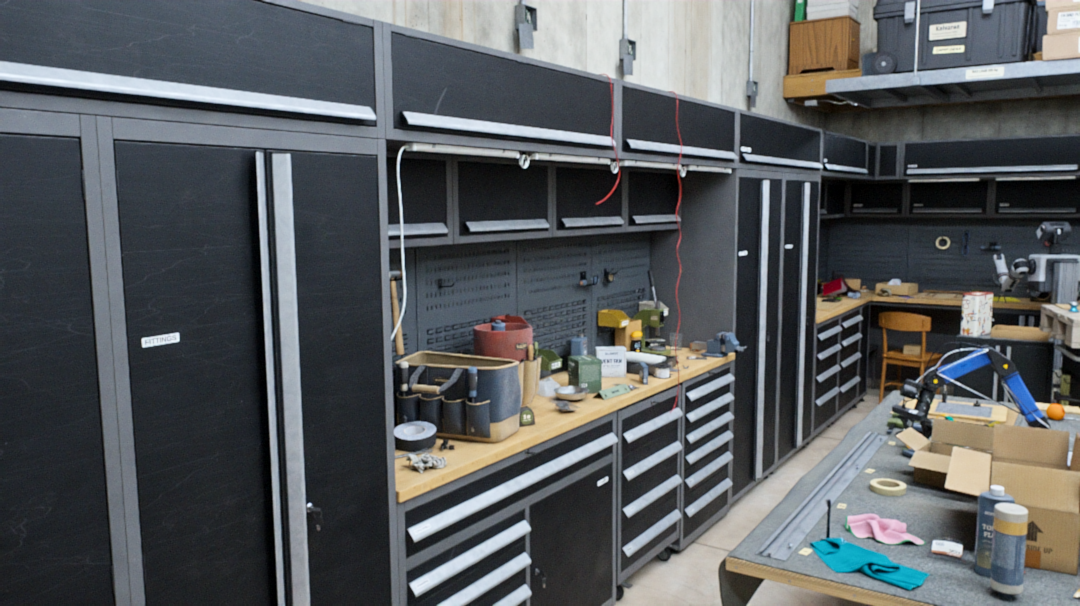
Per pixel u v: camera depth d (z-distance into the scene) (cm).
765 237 490.4
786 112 697.4
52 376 161.5
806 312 575.8
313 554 219.3
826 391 632.0
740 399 478.4
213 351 190.6
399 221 284.3
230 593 198.6
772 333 518.3
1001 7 498.4
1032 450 259.8
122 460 174.1
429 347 330.3
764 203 487.6
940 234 741.5
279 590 207.0
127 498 175.5
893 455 323.6
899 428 361.9
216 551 194.6
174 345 182.5
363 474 232.6
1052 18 475.0
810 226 570.9
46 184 158.4
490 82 268.9
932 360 712.9
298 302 210.0
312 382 215.4
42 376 160.0
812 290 584.5
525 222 343.4
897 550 235.6
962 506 269.1
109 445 171.6
